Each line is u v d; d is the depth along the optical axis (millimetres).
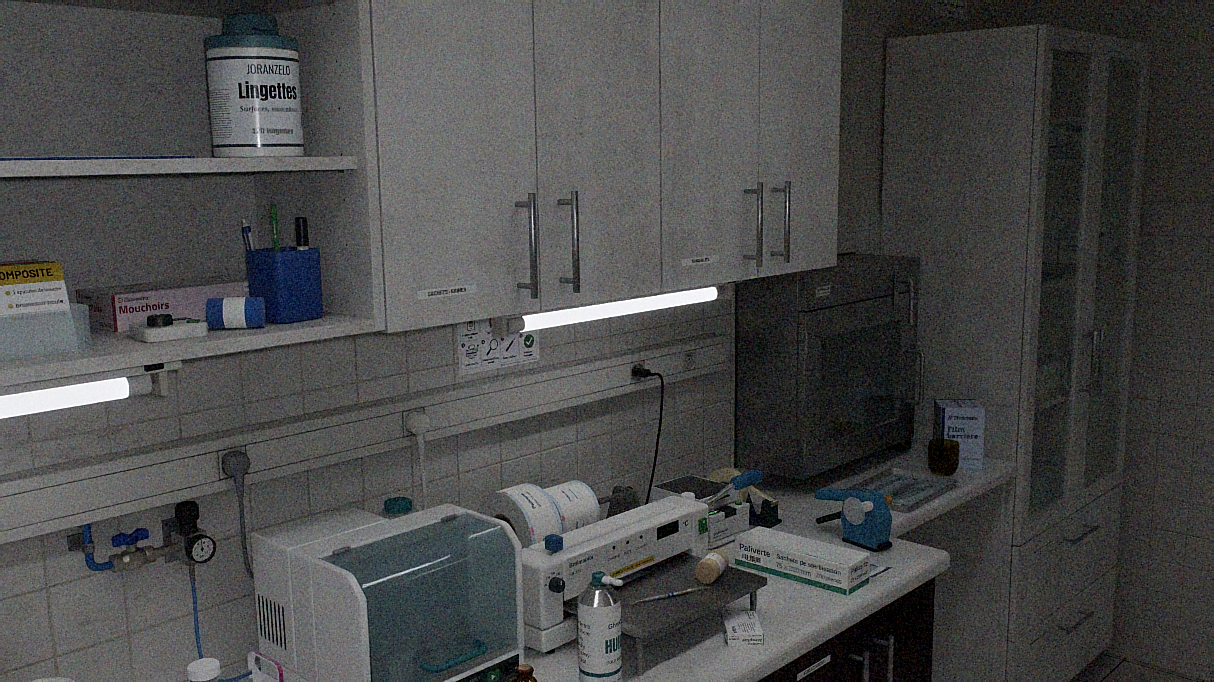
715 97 2053
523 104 1714
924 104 3041
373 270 1546
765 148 2184
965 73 2948
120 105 1576
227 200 1708
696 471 2679
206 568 1771
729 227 2127
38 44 1489
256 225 1748
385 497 2013
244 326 1475
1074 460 3257
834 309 2679
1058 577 3265
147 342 1378
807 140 2286
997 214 2939
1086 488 3356
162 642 1731
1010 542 3038
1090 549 3439
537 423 2272
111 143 1572
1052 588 3239
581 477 2385
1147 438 3654
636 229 1934
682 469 2638
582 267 1847
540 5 1718
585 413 2373
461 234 1653
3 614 1554
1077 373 3200
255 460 1759
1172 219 3511
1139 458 3680
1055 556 3229
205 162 1373
